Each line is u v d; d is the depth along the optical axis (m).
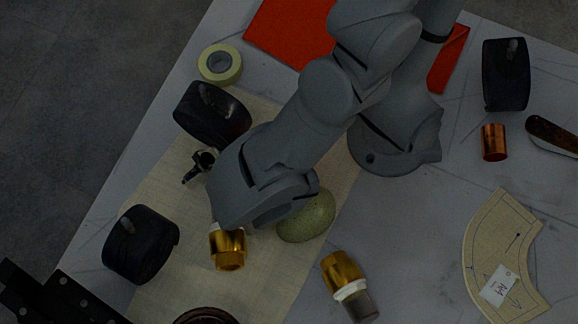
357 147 1.157
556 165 1.142
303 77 0.921
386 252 1.121
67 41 2.138
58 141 2.044
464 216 1.129
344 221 1.140
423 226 1.129
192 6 2.142
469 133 1.169
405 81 1.027
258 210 1.028
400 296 1.099
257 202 1.015
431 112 1.036
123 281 1.136
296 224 1.089
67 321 1.006
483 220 1.120
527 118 1.156
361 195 1.151
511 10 2.066
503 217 1.119
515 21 2.055
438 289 1.098
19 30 2.162
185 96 1.140
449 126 1.174
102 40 2.130
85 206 1.980
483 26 1.223
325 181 1.160
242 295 1.116
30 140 2.051
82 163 2.019
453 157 1.159
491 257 1.102
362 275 1.081
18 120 2.072
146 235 1.065
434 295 1.096
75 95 2.083
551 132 1.144
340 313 1.098
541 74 1.190
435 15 0.962
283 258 1.128
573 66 1.190
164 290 1.126
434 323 1.084
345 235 1.133
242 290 1.118
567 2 2.062
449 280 1.101
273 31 1.238
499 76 1.108
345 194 1.152
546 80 1.186
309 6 1.247
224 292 1.119
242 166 1.043
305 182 1.015
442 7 0.954
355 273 1.074
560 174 1.138
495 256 1.102
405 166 1.144
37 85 2.102
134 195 1.176
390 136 1.060
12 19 2.175
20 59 2.132
